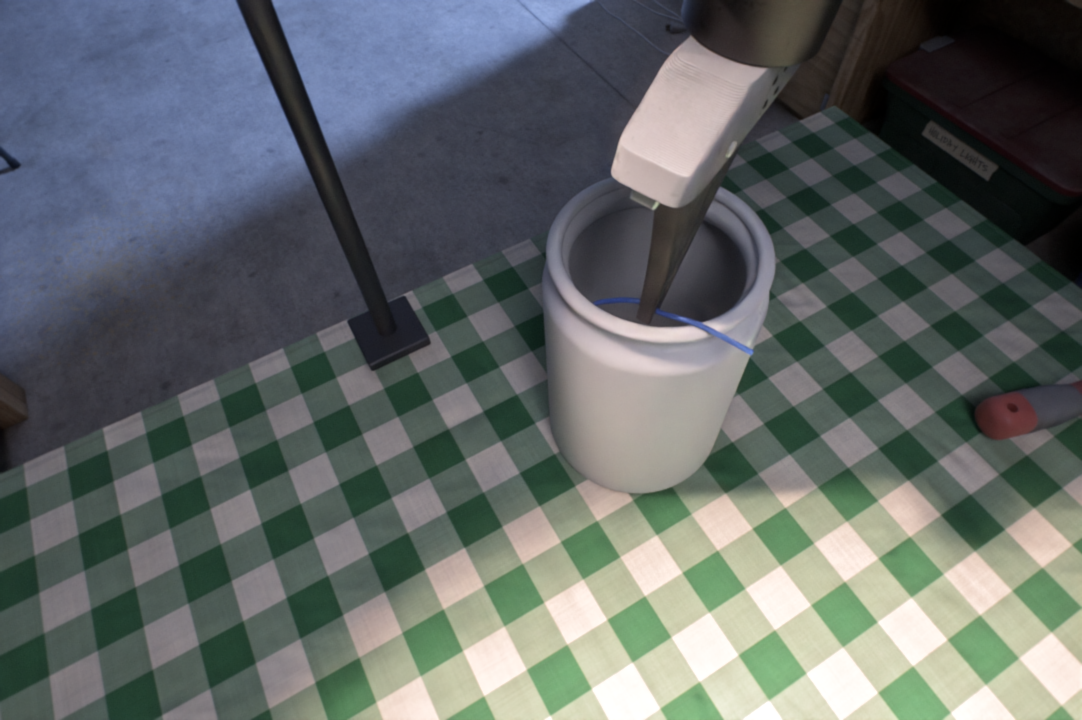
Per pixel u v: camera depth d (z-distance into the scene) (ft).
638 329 1.132
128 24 7.730
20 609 1.597
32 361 5.044
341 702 1.461
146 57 7.325
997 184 4.741
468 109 6.578
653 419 1.341
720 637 1.509
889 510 1.659
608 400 1.320
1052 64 5.018
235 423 1.865
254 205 5.919
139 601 1.598
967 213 2.219
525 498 1.713
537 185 5.927
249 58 7.235
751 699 1.436
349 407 1.882
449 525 1.679
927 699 1.423
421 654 1.511
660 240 0.951
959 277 2.067
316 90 6.854
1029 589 1.541
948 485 1.690
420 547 1.650
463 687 1.470
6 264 5.626
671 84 0.676
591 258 1.532
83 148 6.467
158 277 5.477
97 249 5.686
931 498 1.672
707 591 1.567
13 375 4.977
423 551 1.644
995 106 4.777
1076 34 5.040
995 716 1.400
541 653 1.504
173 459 1.809
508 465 1.766
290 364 1.971
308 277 5.417
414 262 5.466
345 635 1.539
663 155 0.665
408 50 7.202
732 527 1.650
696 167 0.660
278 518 1.704
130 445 1.837
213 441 1.836
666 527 1.657
